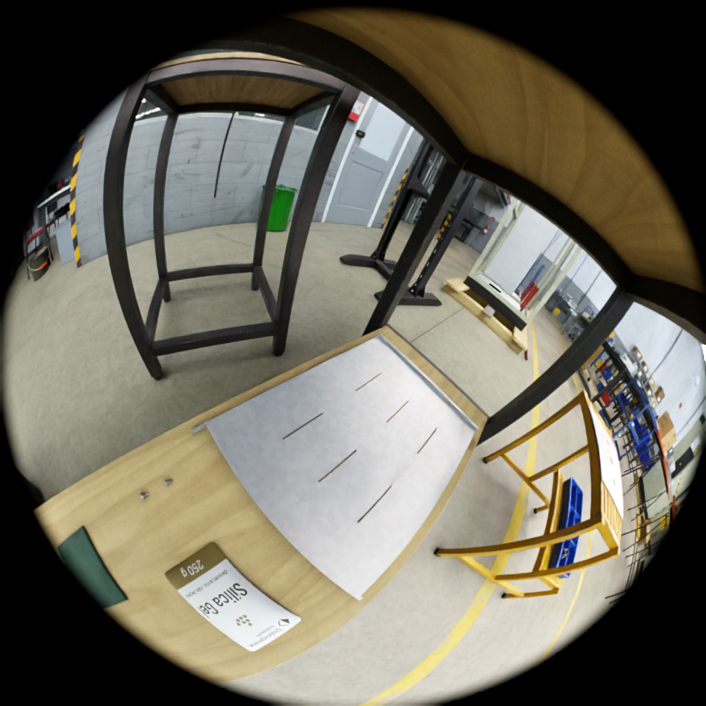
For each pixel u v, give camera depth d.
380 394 0.515
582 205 0.186
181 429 0.303
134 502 0.173
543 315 4.532
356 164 1.851
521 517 0.562
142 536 0.142
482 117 0.150
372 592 0.218
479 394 0.996
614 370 5.077
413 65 0.077
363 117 1.301
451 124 0.230
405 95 0.150
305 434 0.386
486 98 0.094
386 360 0.602
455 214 0.958
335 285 1.228
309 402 0.435
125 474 0.193
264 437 0.353
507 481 0.677
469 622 0.241
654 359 3.057
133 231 0.840
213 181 1.082
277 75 0.119
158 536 0.161
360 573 0.240
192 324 0.696
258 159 1.182
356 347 0.594
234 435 0.332
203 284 0.868
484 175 0.349
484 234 7.824
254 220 1.656
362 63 0.080
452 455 0.463
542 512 0.591
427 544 0.453
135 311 0.332
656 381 2.998
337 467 0.371
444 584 0.360
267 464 0.324
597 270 4.716
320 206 2.044
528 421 1.001
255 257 0.825
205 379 0.583
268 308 0.716
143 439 0.378
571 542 0.252
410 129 1.693
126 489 0.178
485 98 0.095
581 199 0.172
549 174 0.189
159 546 0.149
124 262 0.246
